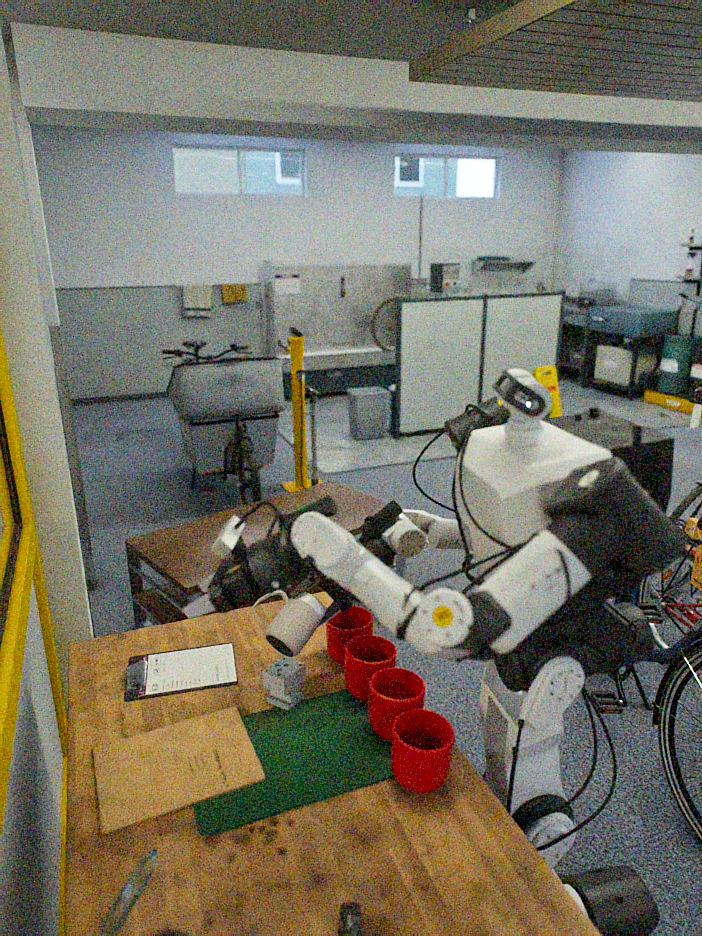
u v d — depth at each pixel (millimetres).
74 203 6967
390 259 8398
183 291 7518
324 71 2945
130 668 1521
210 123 2960
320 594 1858
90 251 7148
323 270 8093
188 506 4623
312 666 1545
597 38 1948
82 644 1639
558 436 1131
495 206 8715
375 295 8430
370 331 8546
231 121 2911
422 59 2330
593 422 1182
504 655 1246
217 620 1735
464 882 1030
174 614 2978
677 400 7042
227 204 7510
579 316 8125
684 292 7368
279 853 1079
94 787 1213
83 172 6918
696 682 2765
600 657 1238
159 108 2755
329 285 8174
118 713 1400
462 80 2424
